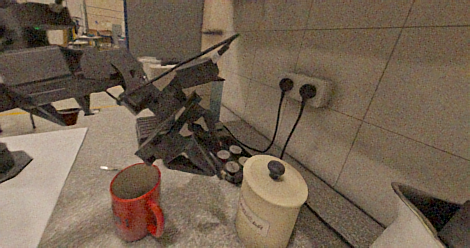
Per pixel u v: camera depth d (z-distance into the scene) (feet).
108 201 1.049
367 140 1.149
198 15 3.611
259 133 2.120
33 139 2.309
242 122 2.372
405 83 0.977
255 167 0.931
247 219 0.848
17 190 1.588
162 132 1.624
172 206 1.064
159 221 0.763
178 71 0.612
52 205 1.492
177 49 3.624
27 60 0.484
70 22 0.728
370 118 1.129
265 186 0.809
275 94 1.871
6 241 1.213
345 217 1.126
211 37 3.340
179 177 1.295
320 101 1.283
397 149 1.020
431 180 0.908
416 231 0.432
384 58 1.053
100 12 40.942
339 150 1.310
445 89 0.853
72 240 0.836
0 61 0.454
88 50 0.630
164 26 3.346
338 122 1.307
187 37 3.647
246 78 2.332
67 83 0.548
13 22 0.739
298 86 1.441
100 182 1.174
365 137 1.159
